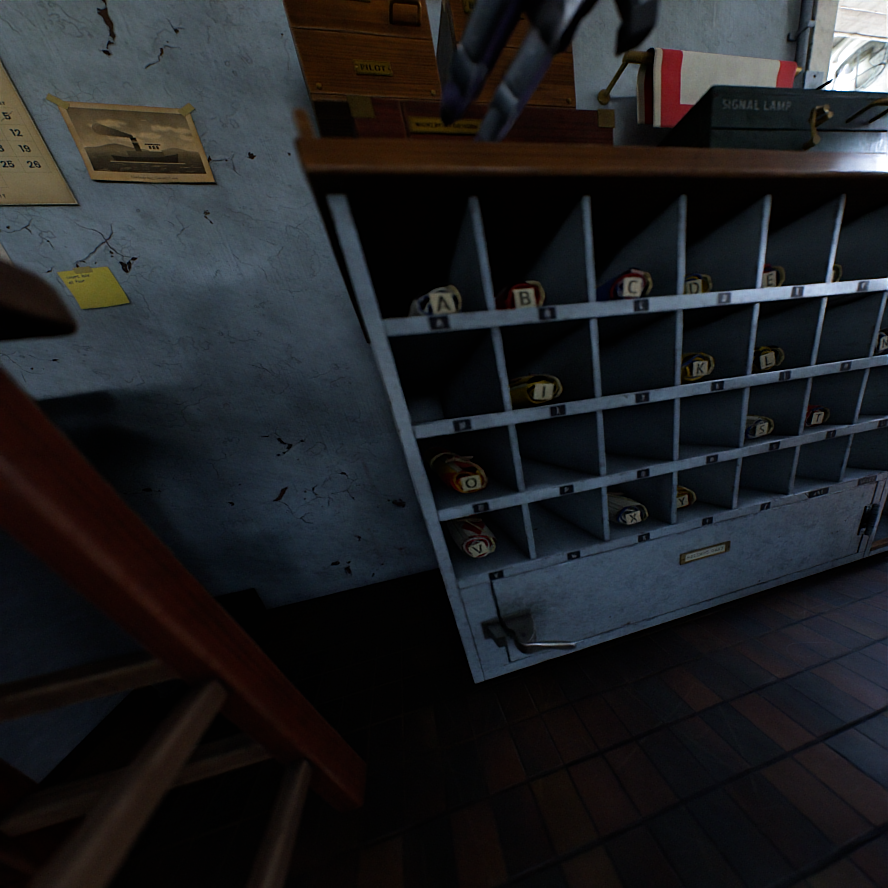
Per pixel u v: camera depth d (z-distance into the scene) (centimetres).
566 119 33.8
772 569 43.5
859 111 30.7
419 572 73.0
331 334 54.0
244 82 42.5
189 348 49.9
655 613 40.2
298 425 57.2
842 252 35.4
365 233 24.2
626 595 37.8
